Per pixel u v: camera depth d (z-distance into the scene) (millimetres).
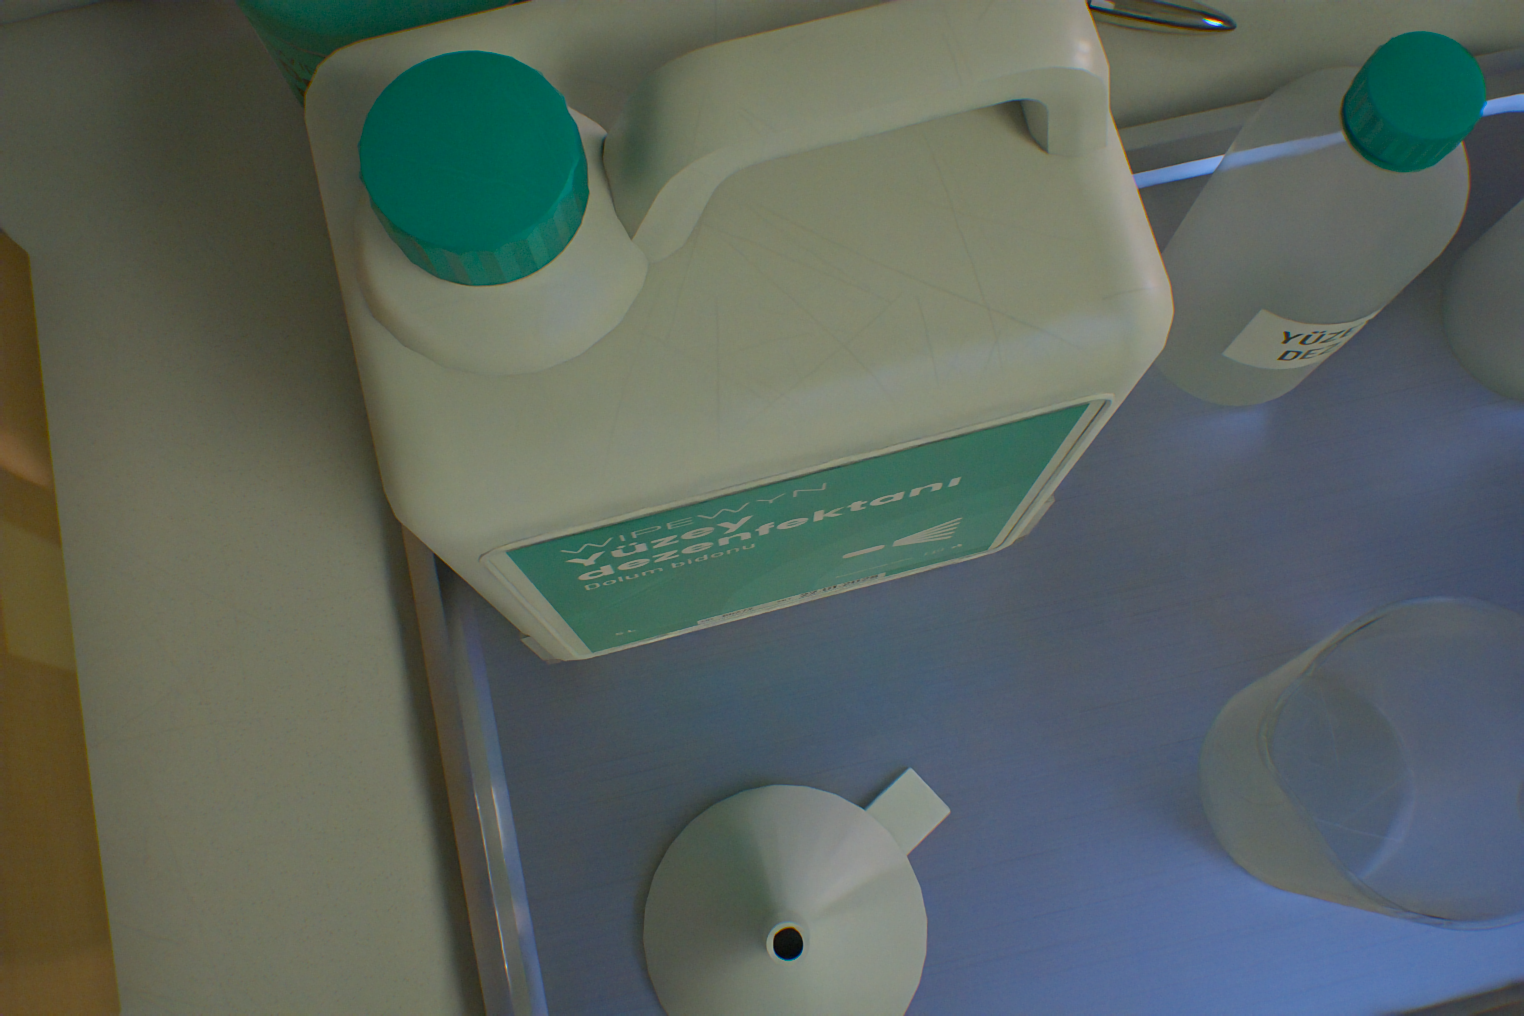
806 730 555
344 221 349
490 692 559
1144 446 579
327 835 549
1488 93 604
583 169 309
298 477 581
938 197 345
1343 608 564
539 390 335
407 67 354
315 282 600
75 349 594
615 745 554
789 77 306
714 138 306
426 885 545
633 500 345
